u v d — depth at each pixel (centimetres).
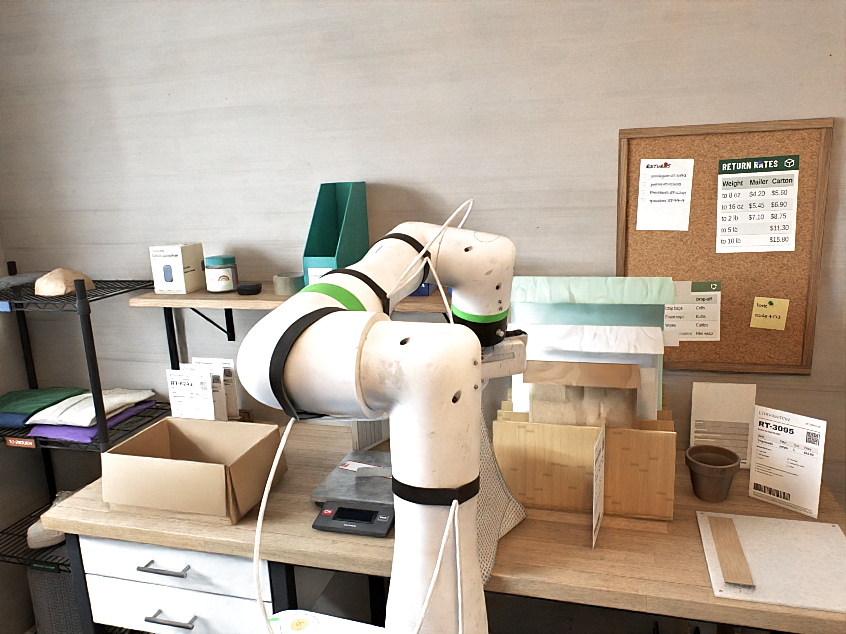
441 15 165.2
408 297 161.1
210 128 189.5
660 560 125.1
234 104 185.8
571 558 126.9
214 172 192.3
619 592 116.9
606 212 164.9
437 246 110.6
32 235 215.6
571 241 168.9
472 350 70.3
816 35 144.6
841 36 143.4
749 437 158.3
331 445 184.1
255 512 149.3
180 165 194.9
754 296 159.0
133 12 188.0
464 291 111.8
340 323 73.5
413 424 69.9
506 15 161.0
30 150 208.3
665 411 145.8
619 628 189.5
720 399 158.0
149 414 202.0
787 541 128.4
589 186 164.6
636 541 131.6
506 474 146.2
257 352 74.7
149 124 194.7
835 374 158.8
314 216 167.5
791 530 132.0
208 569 146.0
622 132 158.3
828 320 156.6
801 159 149.8
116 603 156.2
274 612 144.4
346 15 171.7
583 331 133.9
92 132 200.6
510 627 199.3
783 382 162.5
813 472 135.8
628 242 164.1
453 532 71.7
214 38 183.1
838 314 155.7
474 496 73.4
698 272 161.2
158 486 145.9
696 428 161.1
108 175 202.5
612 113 159.4
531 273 173.5
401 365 69.7
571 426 139.6
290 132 183.1
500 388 183.1
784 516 138.3
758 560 122.8
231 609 146.8
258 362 74.5
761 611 110.6
